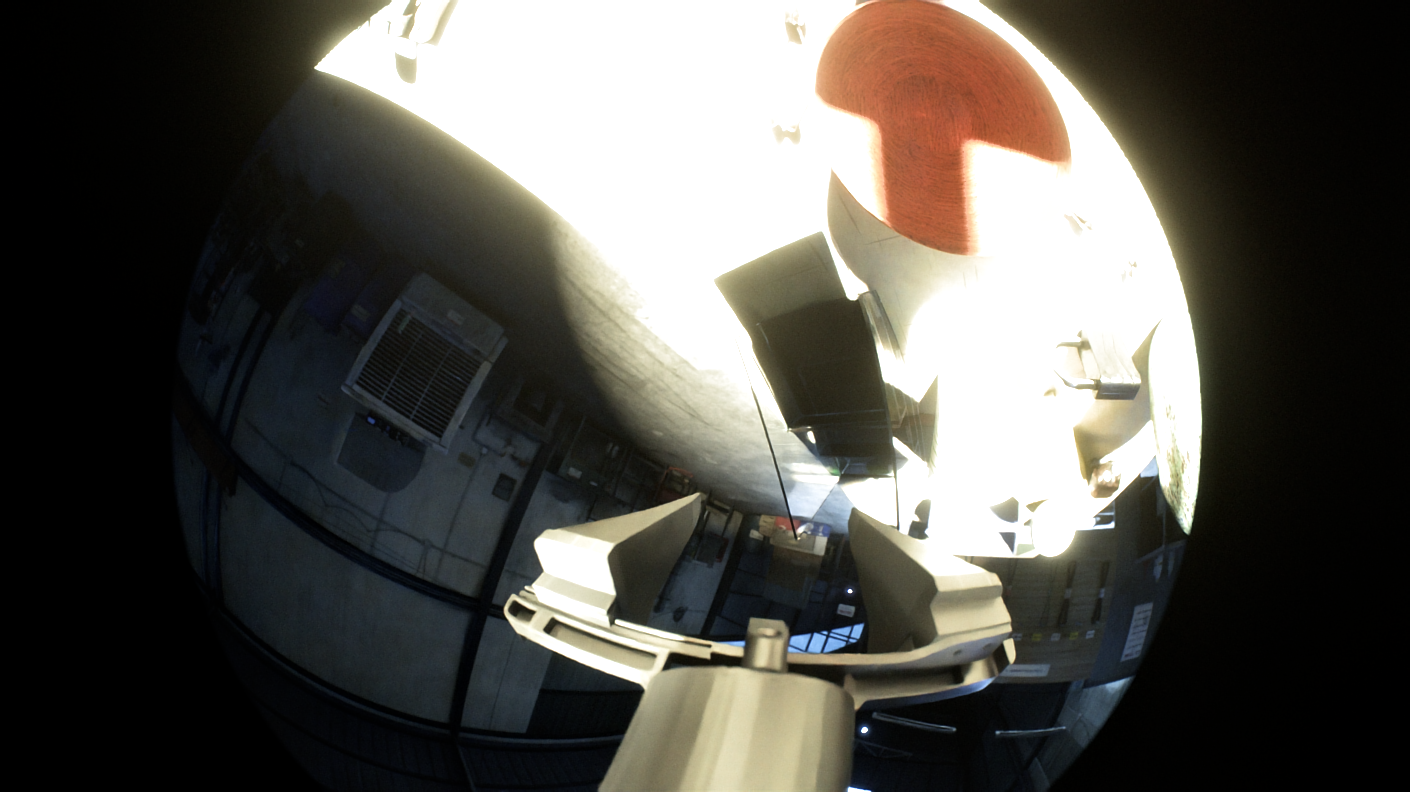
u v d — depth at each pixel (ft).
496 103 0.371
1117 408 0.300
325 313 4.550
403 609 8.667
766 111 0.328
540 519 13.929
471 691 9.848
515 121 0.427
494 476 12.550
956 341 0.607
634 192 0.600
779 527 20.590
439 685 8.762
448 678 9.236
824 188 0.452
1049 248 0.247
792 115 0.328
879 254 0.528
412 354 6.101
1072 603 2.190
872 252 0.532
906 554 0.262
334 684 4.229
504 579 12.370
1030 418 0.573
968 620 0.165
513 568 12.750
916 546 0.277
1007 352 0.526
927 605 0.201
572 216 0.712
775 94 0.309
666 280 0.858
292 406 5.718
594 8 0.167
